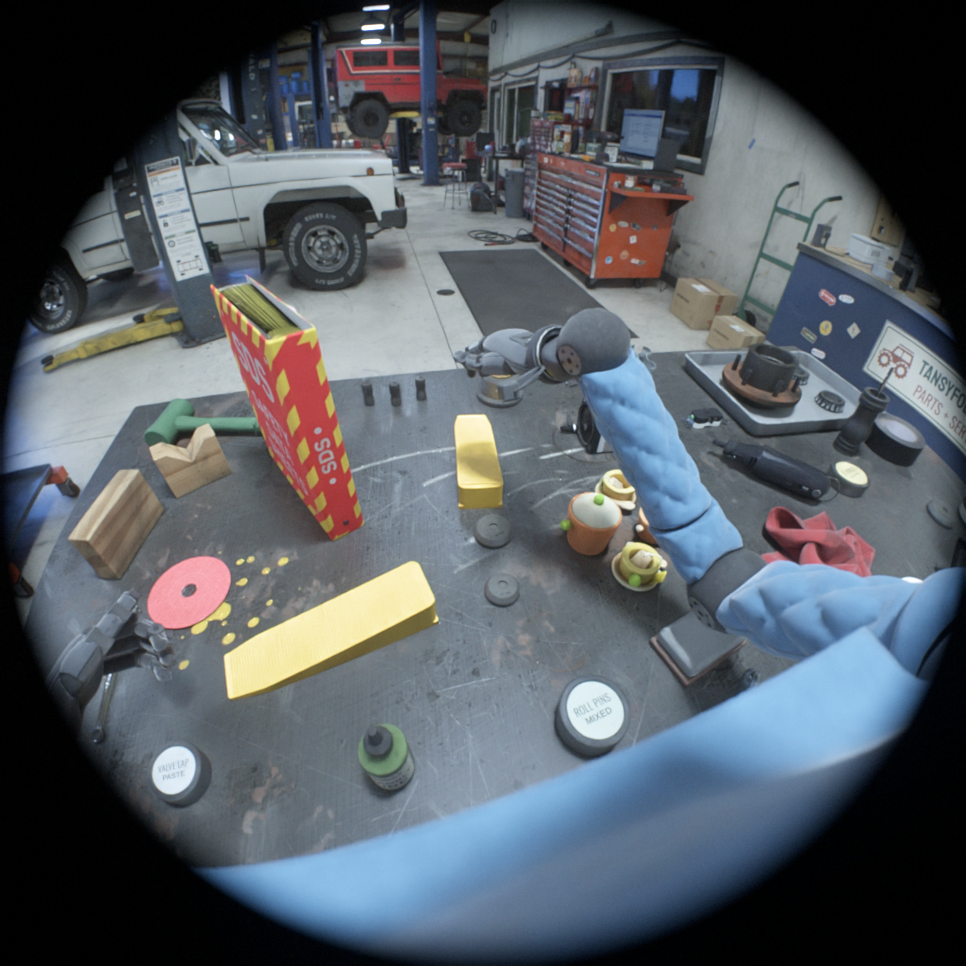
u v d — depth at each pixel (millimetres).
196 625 507
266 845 343
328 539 620
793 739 118
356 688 464
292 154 3431
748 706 130
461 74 15403
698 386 987
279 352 420
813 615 282
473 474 670
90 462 2013
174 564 574
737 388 900
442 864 97
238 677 455
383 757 336
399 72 8222
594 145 3589
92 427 2243
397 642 507
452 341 3088
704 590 421
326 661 466
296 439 494
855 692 130
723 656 487
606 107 4758
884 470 779
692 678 468
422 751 419
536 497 697
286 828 357
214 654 482
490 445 751
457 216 6580
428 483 714
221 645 491
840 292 1929
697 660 460
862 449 829
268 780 387
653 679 479
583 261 3993
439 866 96
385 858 99
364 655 493
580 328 392
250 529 628
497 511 671
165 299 3810
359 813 373
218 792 373
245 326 460
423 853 100
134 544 577
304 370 449
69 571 550
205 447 661
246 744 411
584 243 3911
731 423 876
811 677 136
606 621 535
